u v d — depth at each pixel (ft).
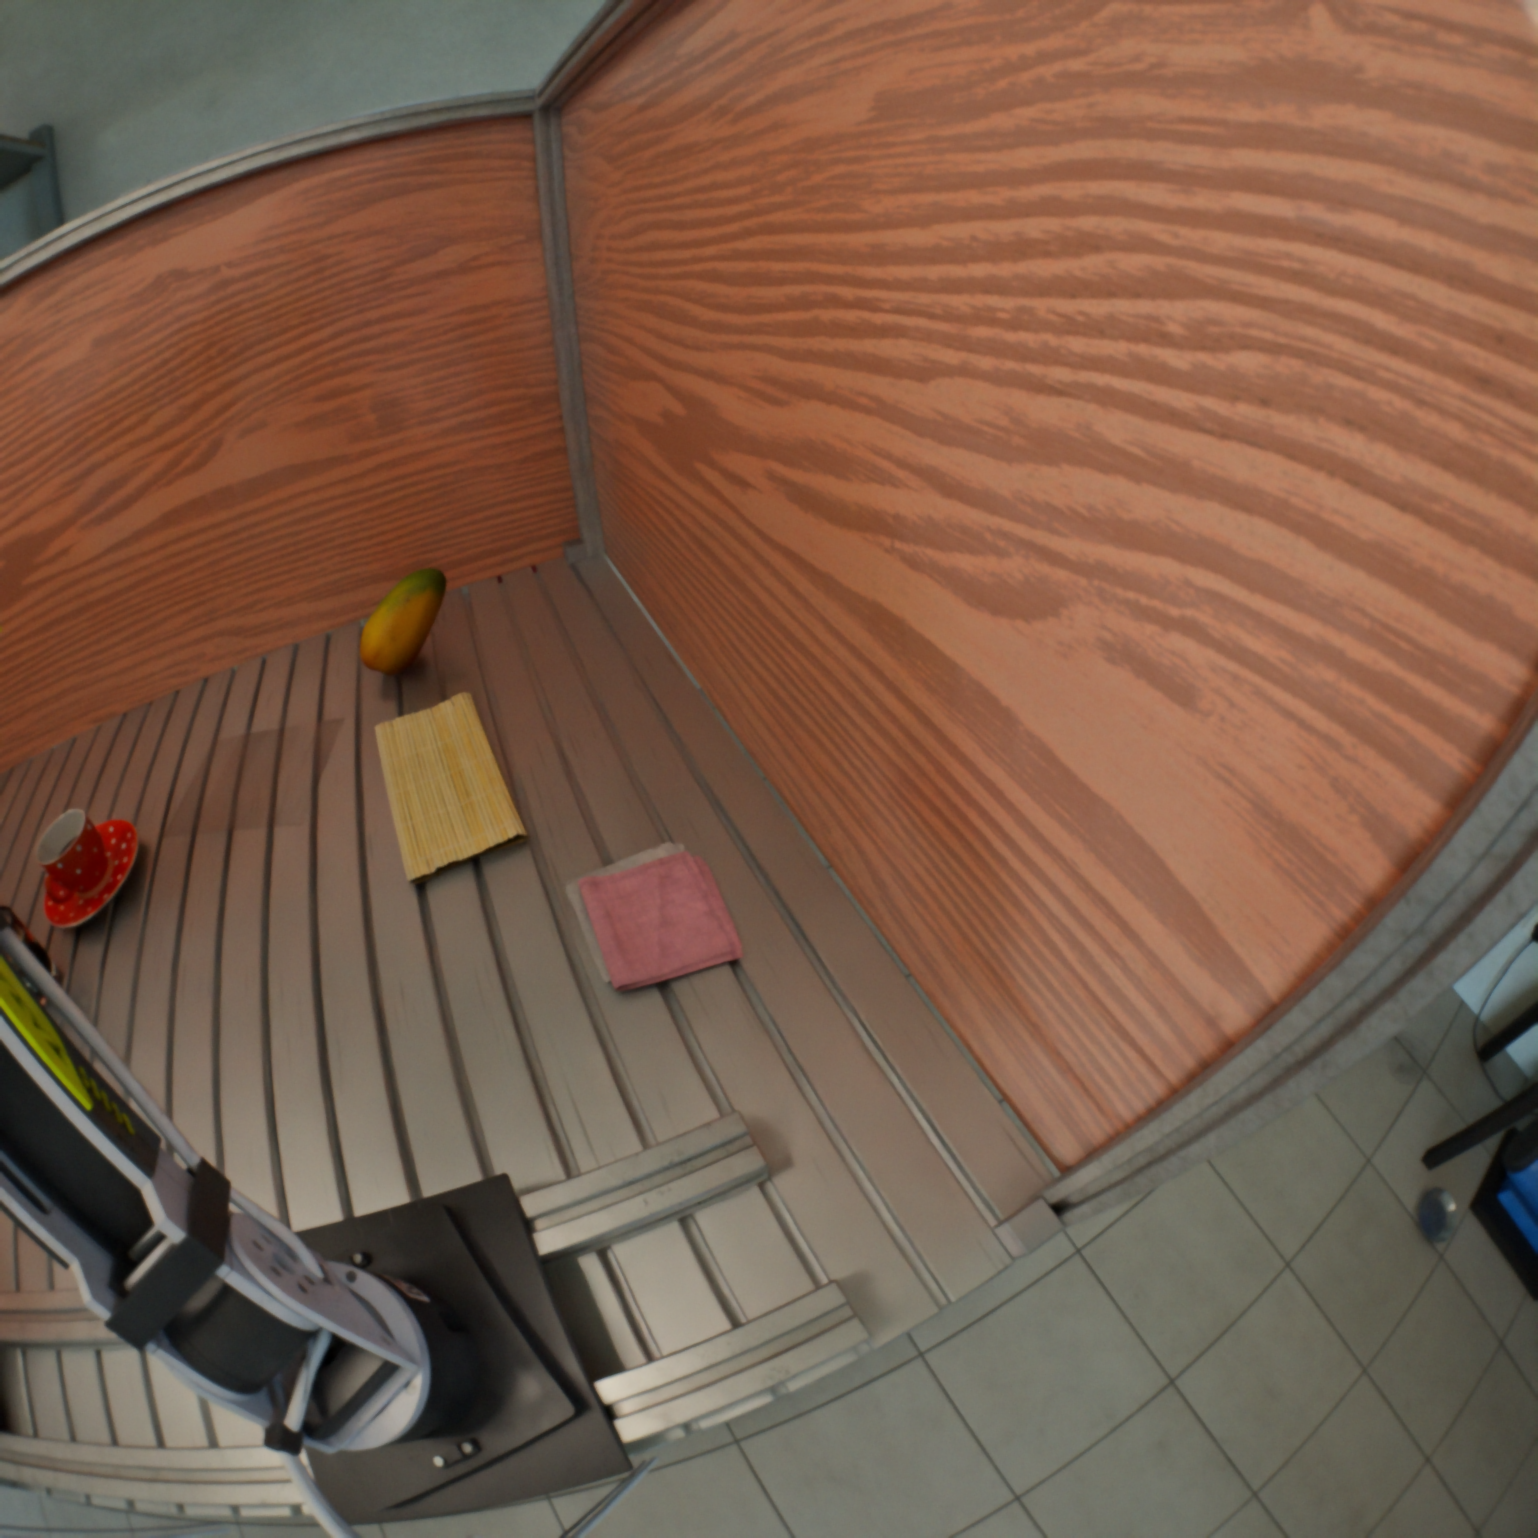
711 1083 1.394
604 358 2.255
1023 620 0.874
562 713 2.307
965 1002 1.347
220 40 1.506
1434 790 0.410
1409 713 0.422
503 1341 0.774
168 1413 0.549
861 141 0.749
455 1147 1.204
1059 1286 2.511
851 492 1.148
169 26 1.241
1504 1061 2.761
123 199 1.164
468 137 1.808
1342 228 0.313
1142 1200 2.795
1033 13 0.420
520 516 2.989
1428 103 0.181
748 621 1.793
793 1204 1.153
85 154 1.465
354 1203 1.068
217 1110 1.177
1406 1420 1.257
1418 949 0.391
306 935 1.585
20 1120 0.390
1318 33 0.216
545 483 2.950
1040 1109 1.176
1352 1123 2.831
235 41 1.566
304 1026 1.379
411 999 1.473
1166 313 0.510
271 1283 0.479
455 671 2.514
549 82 1.598
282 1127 1.168
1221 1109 0.644
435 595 2.436
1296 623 0.512
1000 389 0.755
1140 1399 1.948
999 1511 1.621
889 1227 1.138
